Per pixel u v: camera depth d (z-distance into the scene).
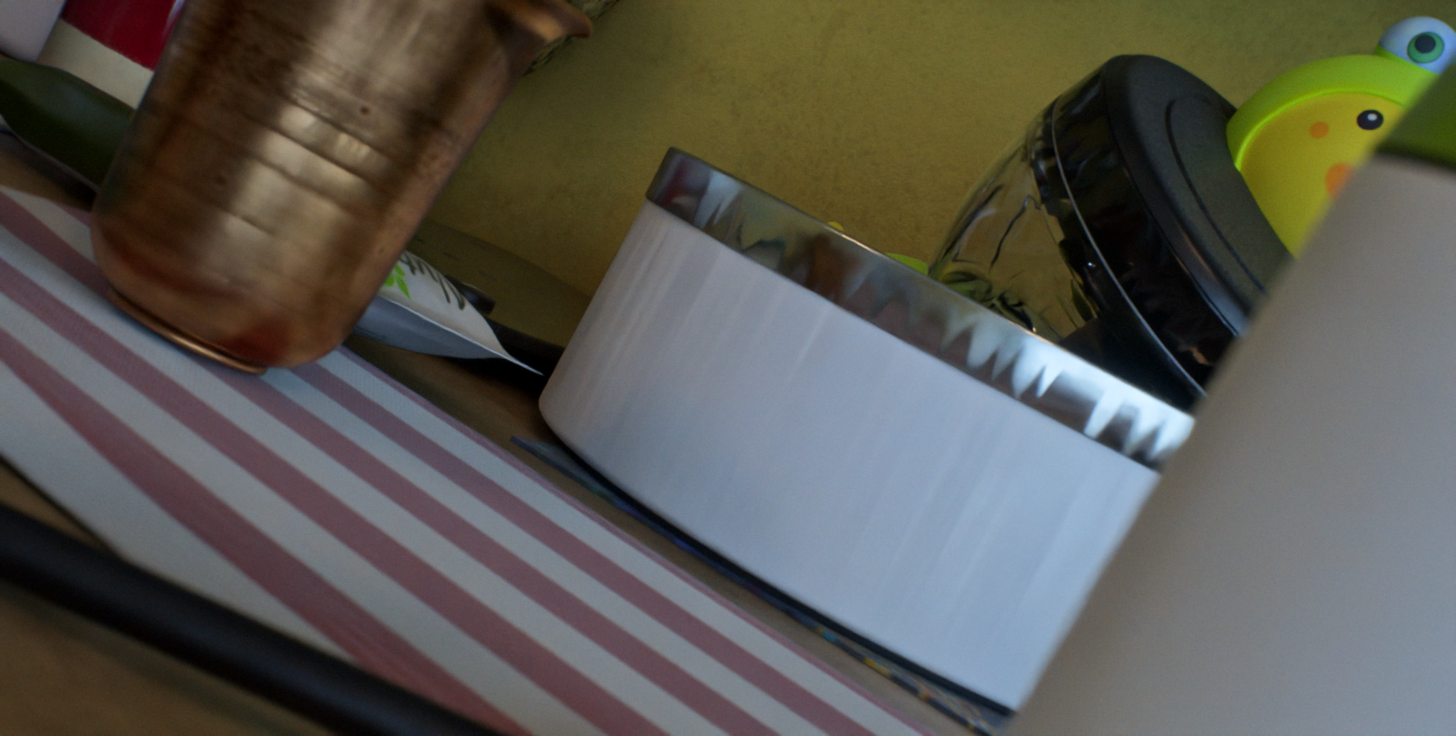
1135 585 0.140
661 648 0.368
